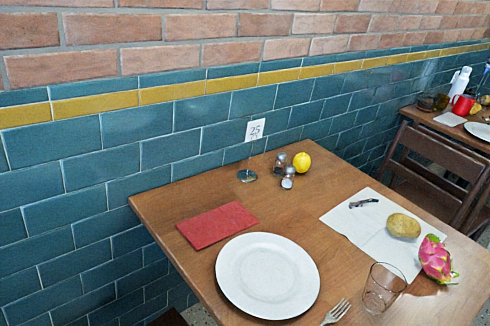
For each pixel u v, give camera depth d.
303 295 0.764
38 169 0.783
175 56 0.869
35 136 0.743
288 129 1.347
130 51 0.786
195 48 0.896
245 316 0.721
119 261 1.102
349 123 1.646
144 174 0.991
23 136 0.727
